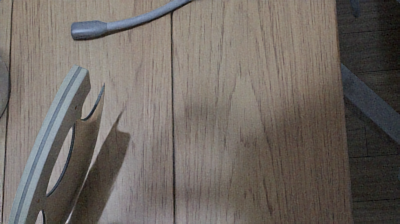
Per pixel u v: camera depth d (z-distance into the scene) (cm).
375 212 168.9
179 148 95.6
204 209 93.2
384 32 180.3
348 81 162.7
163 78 98.4
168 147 95.8
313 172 93.3
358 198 170.1
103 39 100.7
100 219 94.0
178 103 97.3
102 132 97.1
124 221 93.7
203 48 99.1
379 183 170.6
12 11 103.3
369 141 173.4
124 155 96.0
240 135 95.4
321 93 96.0
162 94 97.8
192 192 93.9
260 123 95.6
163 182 94.6
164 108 97.3
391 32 180.2
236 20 99.7
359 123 174.8
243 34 99.1
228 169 94.3
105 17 101.5
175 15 100.7
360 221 168.6
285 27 98.9
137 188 94.7
